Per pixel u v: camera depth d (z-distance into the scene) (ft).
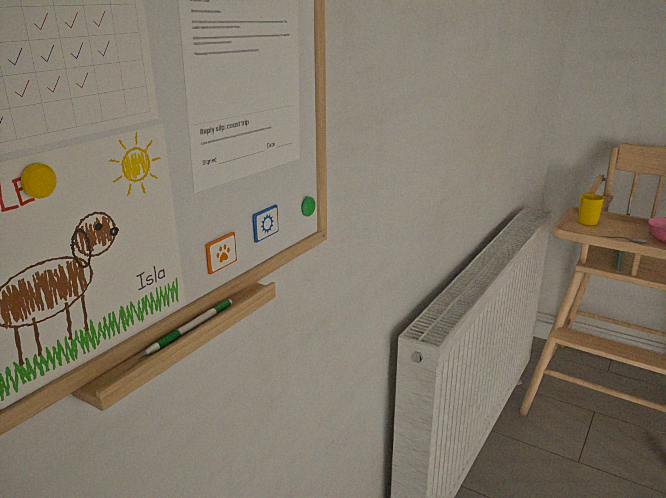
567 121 7.464
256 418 2.936
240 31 2.197
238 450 2.857
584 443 6.605
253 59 2.292
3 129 1.521
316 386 3.421
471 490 5.983
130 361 2.027
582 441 6.626
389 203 3.756
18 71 1.522
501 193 6.063
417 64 3.678
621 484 6.035
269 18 2.322
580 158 7.533
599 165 7.440
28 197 1.618
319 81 2.684
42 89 1.588
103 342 1.949
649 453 6.445
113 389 1.869
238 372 2.720
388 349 4.272
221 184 2.289
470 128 4.800
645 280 6.121
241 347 2.699
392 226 3.872
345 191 3.229
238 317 2.357
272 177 2.563
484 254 5.391
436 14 3.764
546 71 6.624
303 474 3.516
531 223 6.130
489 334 5.134
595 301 8.066
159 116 1.955
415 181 4.045
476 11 4.361
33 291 1.691
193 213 2.190
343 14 2.844
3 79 1.494
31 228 1.645
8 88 1.510
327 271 3.245
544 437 6.691
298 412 3.300
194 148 2.120
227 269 2.430
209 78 2.111
